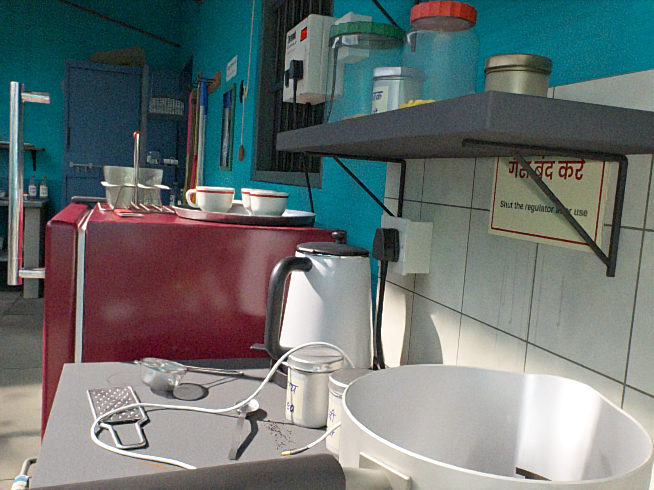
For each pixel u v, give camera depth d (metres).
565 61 0.694
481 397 0.368
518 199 0.750
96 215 1.135
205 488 0.188
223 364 1.044
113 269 1.061
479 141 0.537
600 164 0.624
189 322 1.114
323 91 1.373
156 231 1.076
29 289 4.937
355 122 0.702
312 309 0.933
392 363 1.081
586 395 0.344
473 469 0.372
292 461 0.217
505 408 0.365
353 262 0.939
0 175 5.242
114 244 1.056
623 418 0.306
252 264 1.139
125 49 5.436
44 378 1.049
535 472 0.359
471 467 0.372
